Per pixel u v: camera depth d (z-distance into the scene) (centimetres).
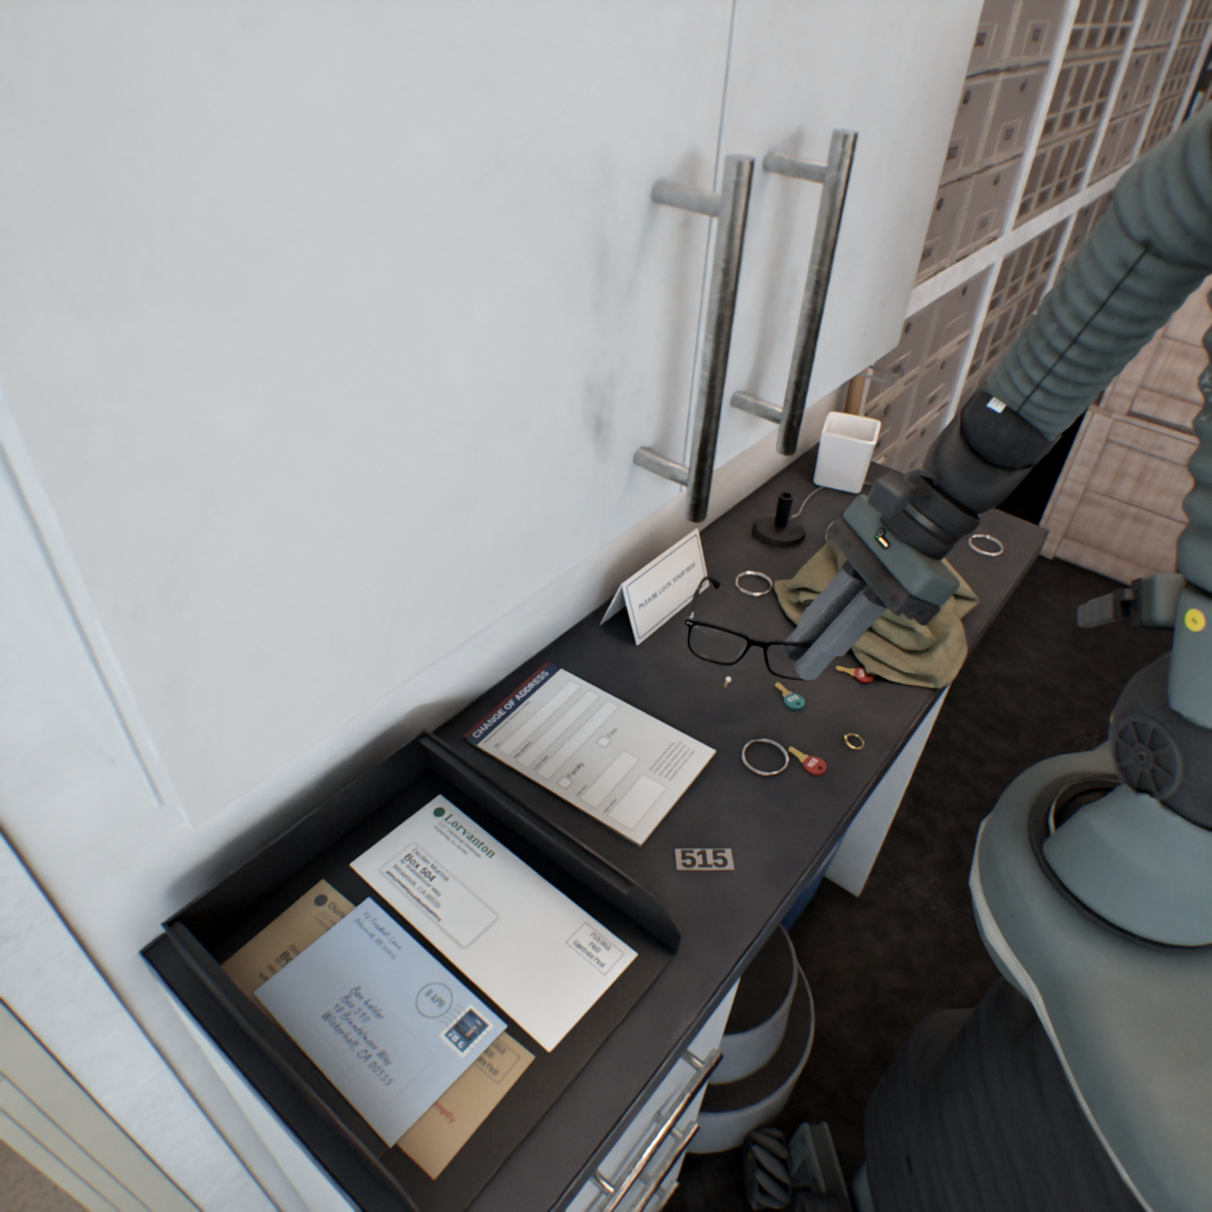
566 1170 57.1
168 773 28.3
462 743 86.4
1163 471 257.7
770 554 114.3
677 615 103.6
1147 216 43.4
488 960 67.8
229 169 21.3
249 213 22.2
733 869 76.3
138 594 24.5
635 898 69.3
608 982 66.9
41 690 51.6
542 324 33.5
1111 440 261.0
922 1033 105.7
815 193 46.3
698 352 43.9
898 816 204.5
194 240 21.4
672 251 38.2
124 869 62.9
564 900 72.3
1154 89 240.1
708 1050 96.3
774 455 127.4
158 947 67.9
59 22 17.0
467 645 86.0
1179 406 244.9
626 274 36.3
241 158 21.4
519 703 90.5
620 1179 66.5
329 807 73.2
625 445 42.2
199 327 22.5
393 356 28.3
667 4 31.0
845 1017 165.8
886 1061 159.3
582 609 101.5
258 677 29.7
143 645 25.4
